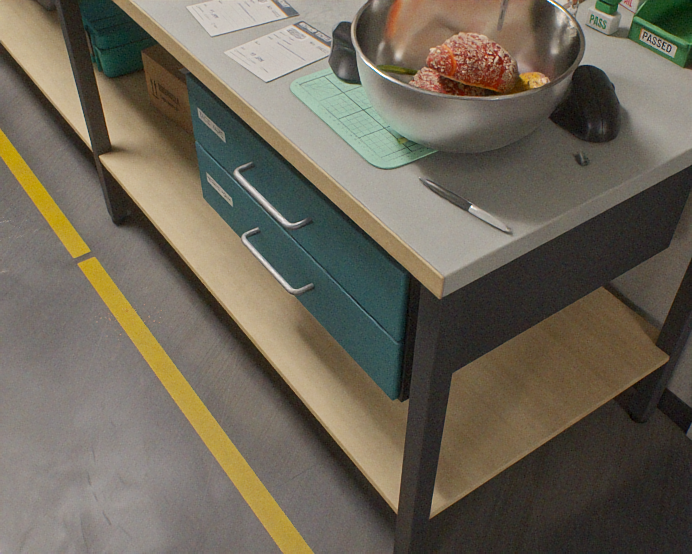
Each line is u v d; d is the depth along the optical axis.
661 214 1.408
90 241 2.263
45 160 2.510
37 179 2.447
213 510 1.704
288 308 1.765
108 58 2.326
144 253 2.230
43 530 1.674
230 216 1.505
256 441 1.819
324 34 1.289
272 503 1.714
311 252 1.275
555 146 1.093
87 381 1.933
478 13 1.148
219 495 1.728
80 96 2.027
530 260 1.237
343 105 1.154
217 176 1.474
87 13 2.366
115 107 2.282
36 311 2.085
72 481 1.751
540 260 1.256
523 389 1.616
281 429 1.840
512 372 1.645
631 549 1.644
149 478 1.756
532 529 1.674
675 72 1.216
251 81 1.202
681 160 1.094
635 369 1.650
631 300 1.807
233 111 1.319
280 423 1.851
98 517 1.694
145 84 2.360
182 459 1.788
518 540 1.657
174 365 1.965
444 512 1.700
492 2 1.132
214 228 1.940
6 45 2.509
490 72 1.047
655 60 1.239
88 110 2.036
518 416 1.573
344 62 1.194
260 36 1.289
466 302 1.202
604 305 1.769
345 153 1.084
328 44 1.268
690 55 1.213
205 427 1.844
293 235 1.304
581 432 1.834
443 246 0.961
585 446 1.809
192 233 1.928
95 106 2.041
